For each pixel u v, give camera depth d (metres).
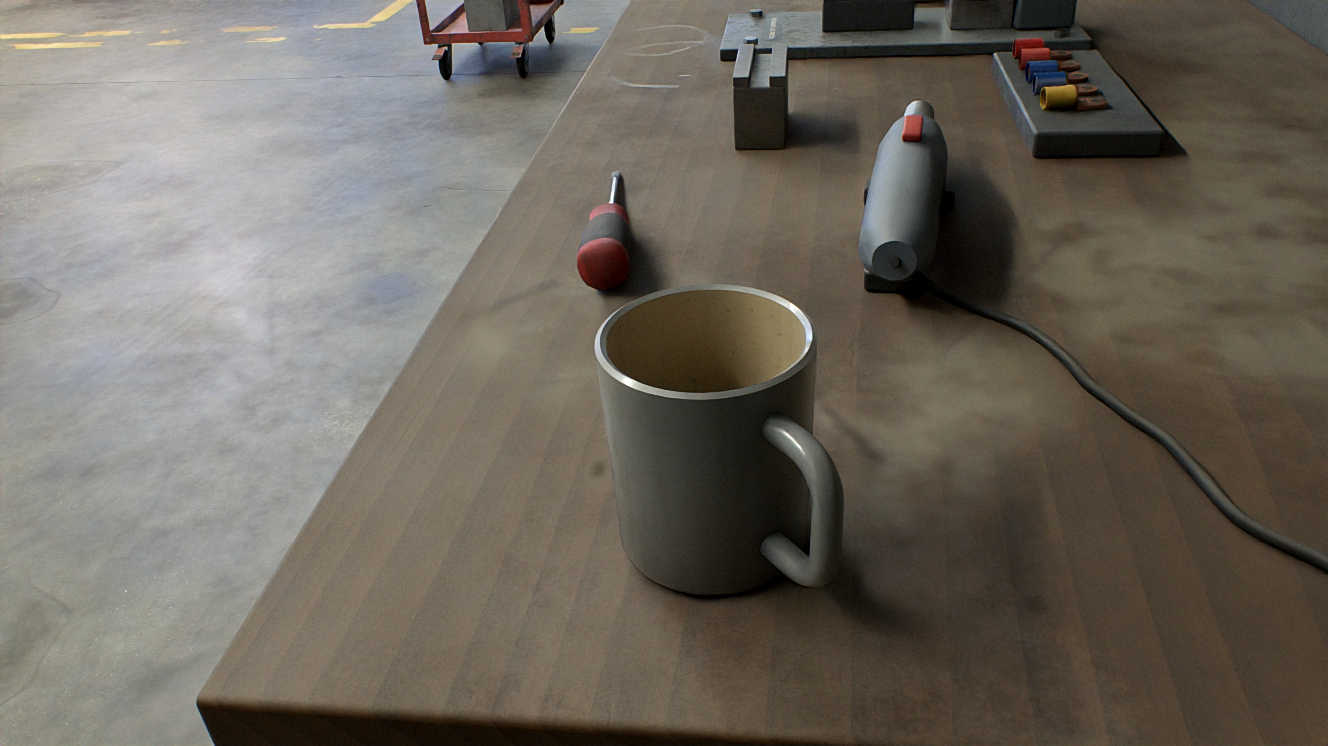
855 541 0.420
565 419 0.506
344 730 0.368
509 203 0.740
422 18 4.007
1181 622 0.374
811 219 0.687
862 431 0.483
